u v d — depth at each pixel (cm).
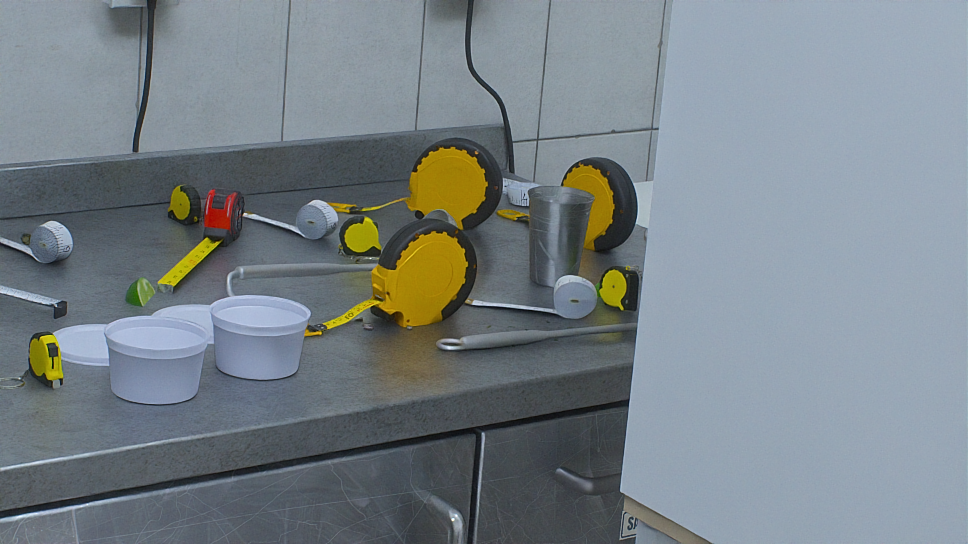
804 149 181.7
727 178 189.5
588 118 306.8
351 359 219.5
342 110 282.5
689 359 195.9
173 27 265.0
